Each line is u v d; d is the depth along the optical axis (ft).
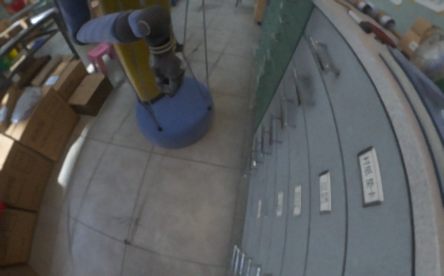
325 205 0.753
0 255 1.106
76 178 2.864
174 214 2.822
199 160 3.325
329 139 0.843
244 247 2.227
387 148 0.424
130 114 3.692
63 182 2.770
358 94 0.612
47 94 2.290
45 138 2.464
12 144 1.656
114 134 3.423
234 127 3.729
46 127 2.452
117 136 3.407
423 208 0.226
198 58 4.782
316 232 0.765
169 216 2.797
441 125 0.260
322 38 0.952
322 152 0.899
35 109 2.060
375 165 0.472
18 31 1.770
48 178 2.717
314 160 0.978
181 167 3.230
